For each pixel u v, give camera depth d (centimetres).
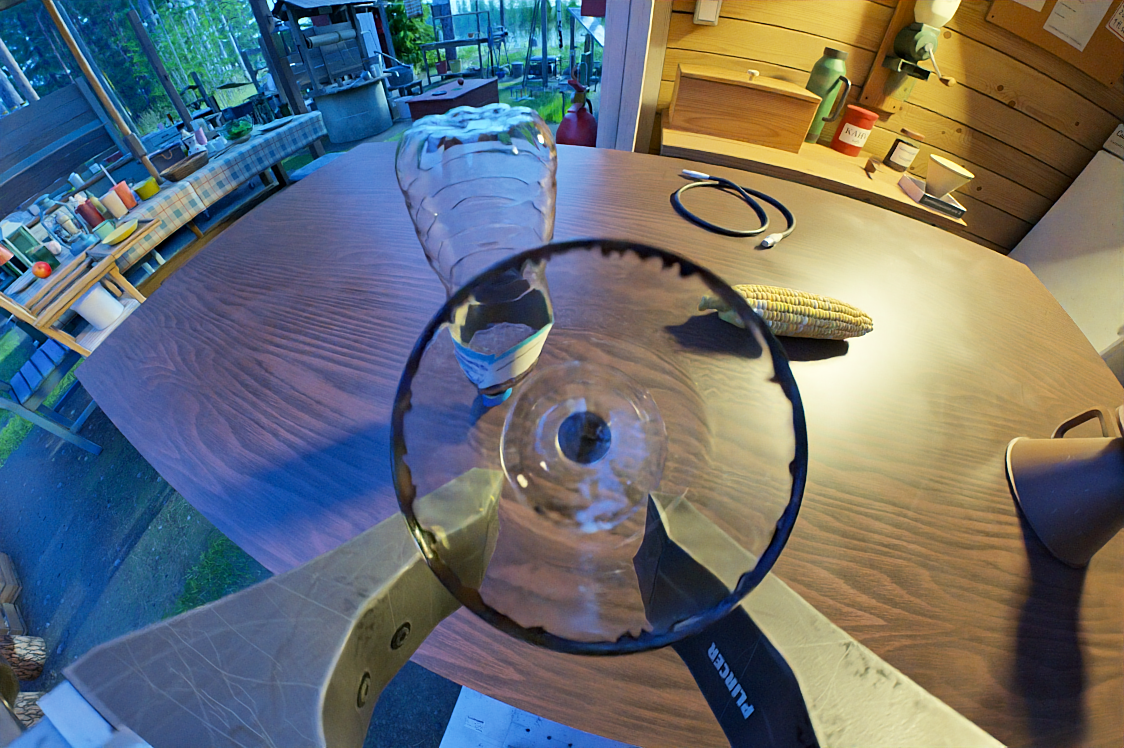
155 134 362.2
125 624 66.5
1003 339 27.2
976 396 22.9
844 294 32.8
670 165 55.7
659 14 72.4
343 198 53.6
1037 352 25.4
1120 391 19.4
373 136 362.8
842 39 59.0
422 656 15.7
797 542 18.1
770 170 64.2
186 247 148.7
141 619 68.6
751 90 62.2
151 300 39.9
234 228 51.8
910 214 56.3
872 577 15.9
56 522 84.0
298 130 158.4
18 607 59.0
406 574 5.1
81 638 60.0
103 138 176.2
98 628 63.5
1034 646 9.7
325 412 26.2
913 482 19.1
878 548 16.9
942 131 61.9
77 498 92.0
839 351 27.6
